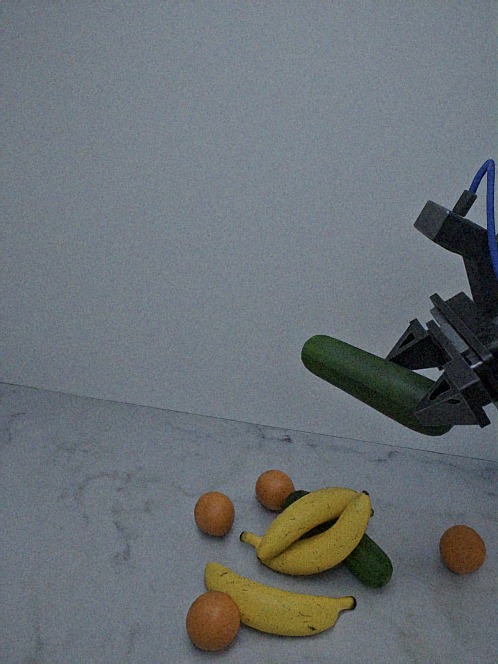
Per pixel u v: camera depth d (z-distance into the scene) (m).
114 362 0.847
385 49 0.571
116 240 0.756
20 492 0.666
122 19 0.631
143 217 0.730
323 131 0.622
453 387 0.365
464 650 0.472
